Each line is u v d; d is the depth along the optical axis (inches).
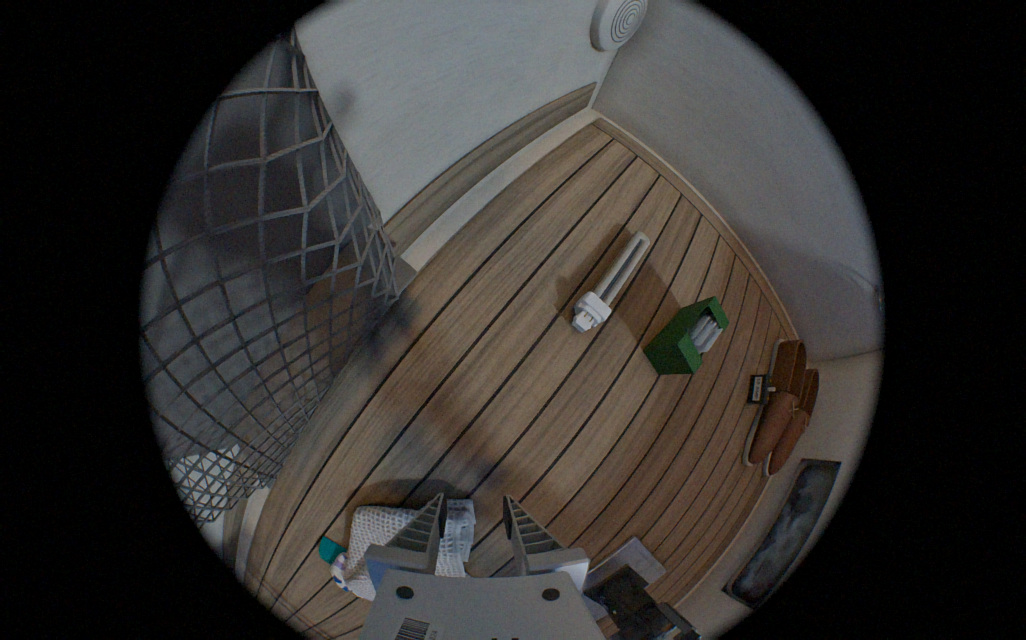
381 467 10.19
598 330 12.37
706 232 14.46
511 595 2.26
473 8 3.12
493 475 10.76
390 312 11.38
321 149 2.57
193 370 3.14
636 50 8.68
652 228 13.76
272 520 8.23
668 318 12.92
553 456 11.18
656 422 11.96
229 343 4.49
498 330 11.81
